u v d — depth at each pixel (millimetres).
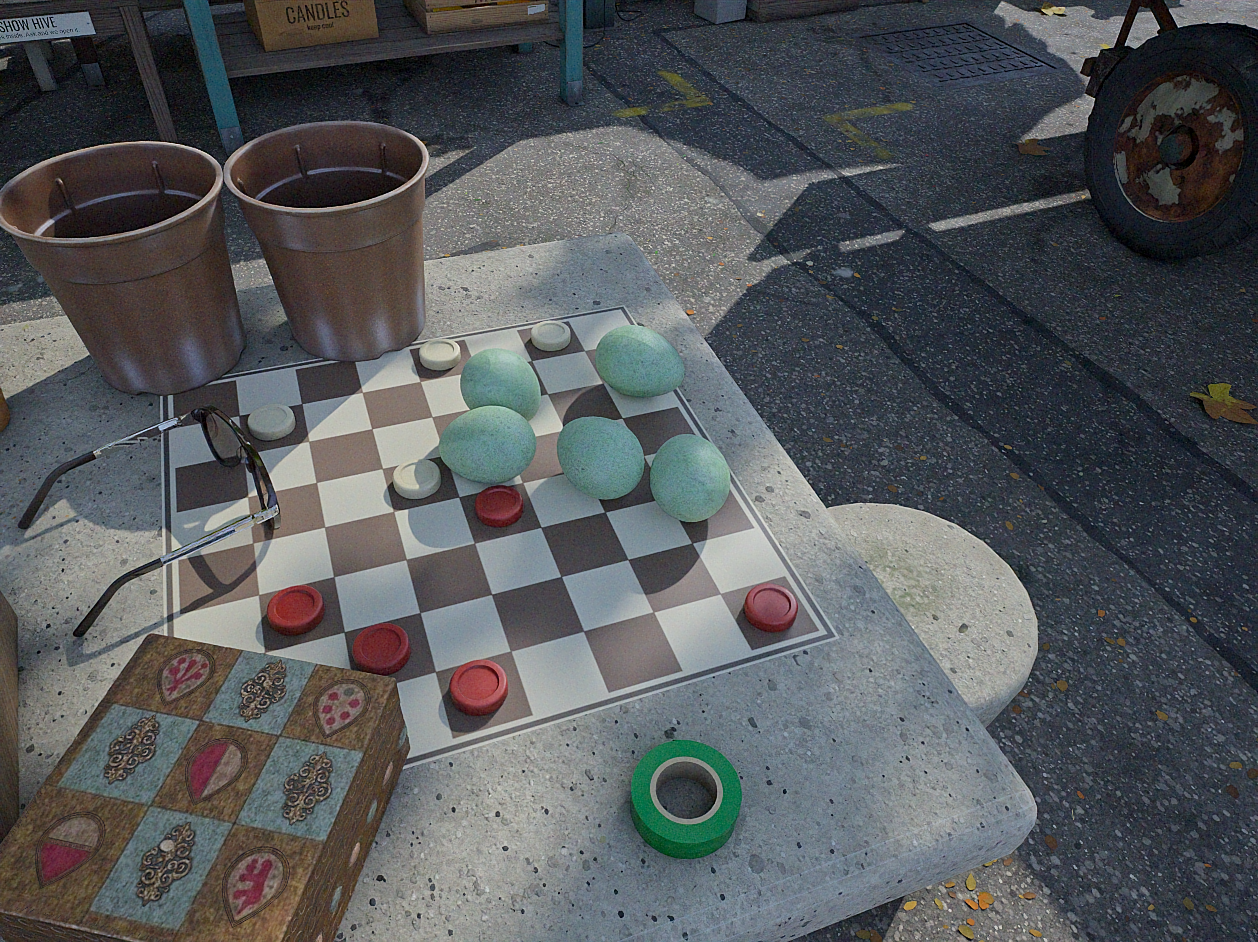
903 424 1953
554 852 514
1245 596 1642
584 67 3343
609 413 789
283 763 469
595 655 609
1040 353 2157
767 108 3132
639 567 666
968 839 534
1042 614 1597
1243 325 2272
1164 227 2405
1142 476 1861
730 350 2123
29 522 671
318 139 819
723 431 778
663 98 3163
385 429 764
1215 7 4117
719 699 589
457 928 483
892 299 2302
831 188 2724
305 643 608
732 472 741
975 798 546
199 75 3168
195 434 751
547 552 673
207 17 2517
